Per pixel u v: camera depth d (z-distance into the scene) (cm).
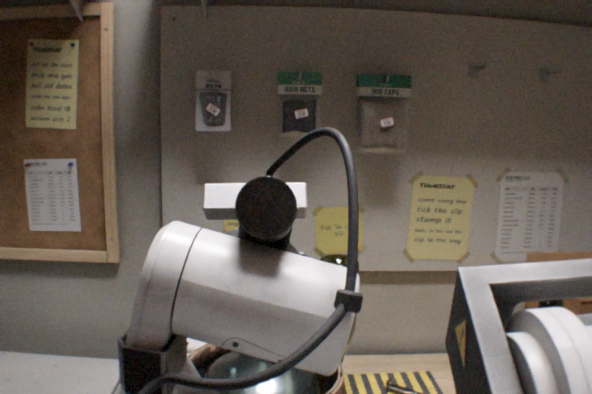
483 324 14.1
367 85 110.9
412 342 132.0
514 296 15.6
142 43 117.0
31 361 115.6
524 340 13.0
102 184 121.2
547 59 118.1
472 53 117.5
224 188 46.4
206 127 112.1
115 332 129.5
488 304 14.6
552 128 121.1
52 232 123.0
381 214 123.8
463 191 123.2
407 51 117.1
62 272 126.3
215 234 31.1
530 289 15.4
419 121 120.1
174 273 28.6
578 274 15.2
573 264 15.6
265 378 25.6
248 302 28.5
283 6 114.7
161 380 27.7
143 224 124.6
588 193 124.4
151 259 28.8
